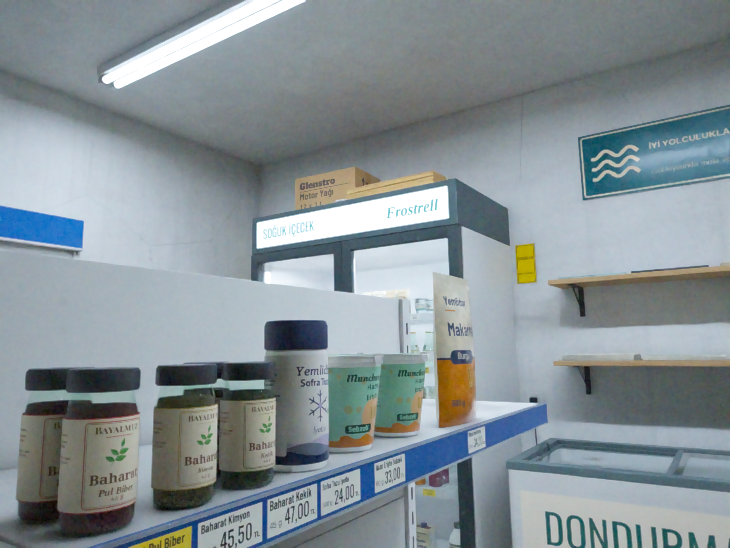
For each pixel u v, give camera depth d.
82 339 0.624
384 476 0.560
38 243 2.524
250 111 3.045
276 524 0.427
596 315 2.577
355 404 0.596
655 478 1.805
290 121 3.189
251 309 0.849
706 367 2.314
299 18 2.198
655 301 2.447
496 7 2.151
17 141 2.589
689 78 2.471
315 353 0.526
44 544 0.327
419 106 3.023
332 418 0.596
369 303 1.128
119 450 0.351
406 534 1.156
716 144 2.377
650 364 2.216
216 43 2.365
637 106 2.579
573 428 2.578
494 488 2.355
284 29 2.271
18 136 2.595
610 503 1.870
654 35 2.368
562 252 2.696
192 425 0.400
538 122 2.836
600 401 2.526
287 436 0.507
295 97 2.886
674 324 2.396
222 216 3.610
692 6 2.168
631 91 2.601
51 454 0.372
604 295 2.568
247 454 0.448
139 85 2.724
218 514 0.384
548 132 2.801
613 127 2.629
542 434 2.653
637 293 2.491
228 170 3.695
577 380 2.592
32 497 0.366
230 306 0.813
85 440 0.344
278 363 0.519
